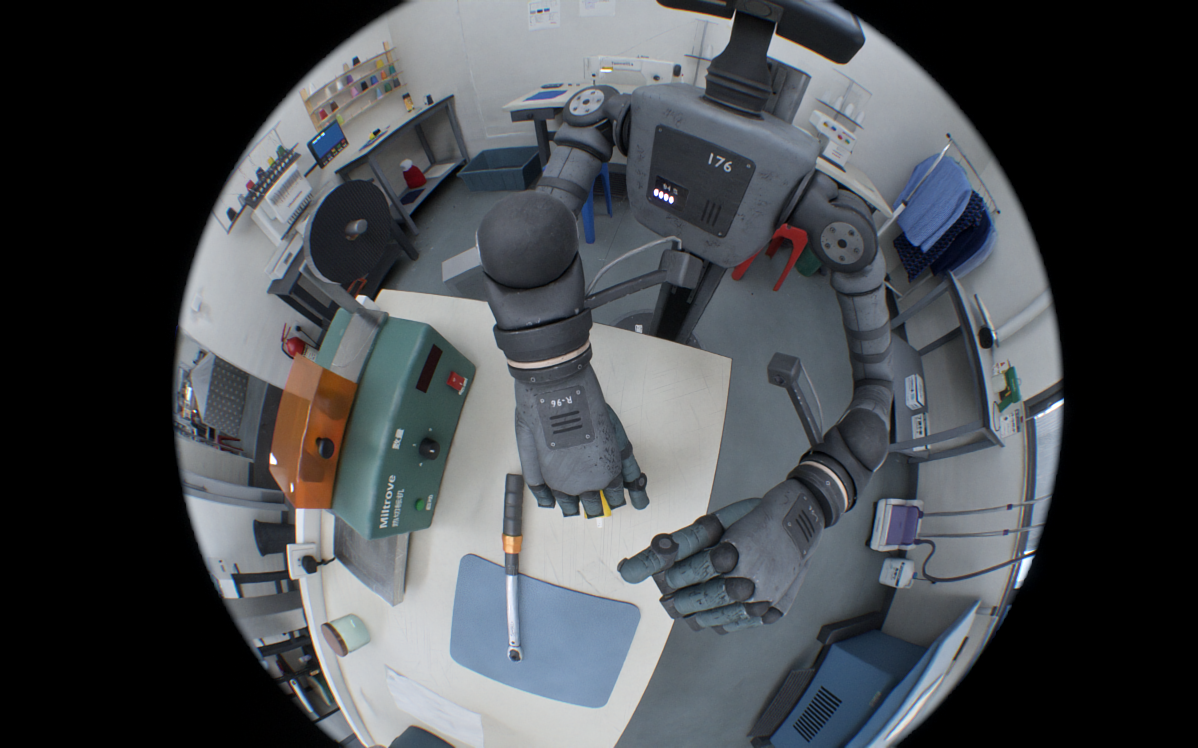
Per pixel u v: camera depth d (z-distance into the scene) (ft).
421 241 4.820
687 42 1.849
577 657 0.915
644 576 0.418
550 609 0.991
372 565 0.899
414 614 0.909
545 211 0.395
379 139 2.343
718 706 2.452
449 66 2.089
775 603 0.376
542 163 4.689
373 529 0.642
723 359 1.361
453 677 0.798
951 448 2.566
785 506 0.485
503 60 2.352
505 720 0.717
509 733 0.669
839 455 0.519
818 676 2.170
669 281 0.571
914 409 3.331
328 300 3.825
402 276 4.525
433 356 0.900
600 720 0.777
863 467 0.531
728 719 2.294
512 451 1.202
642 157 0.877
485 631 0.924
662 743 2.119
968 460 1.996
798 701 2.086
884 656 1.374
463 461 1.176
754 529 0.441
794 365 0.654
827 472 0.514
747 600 0.380
